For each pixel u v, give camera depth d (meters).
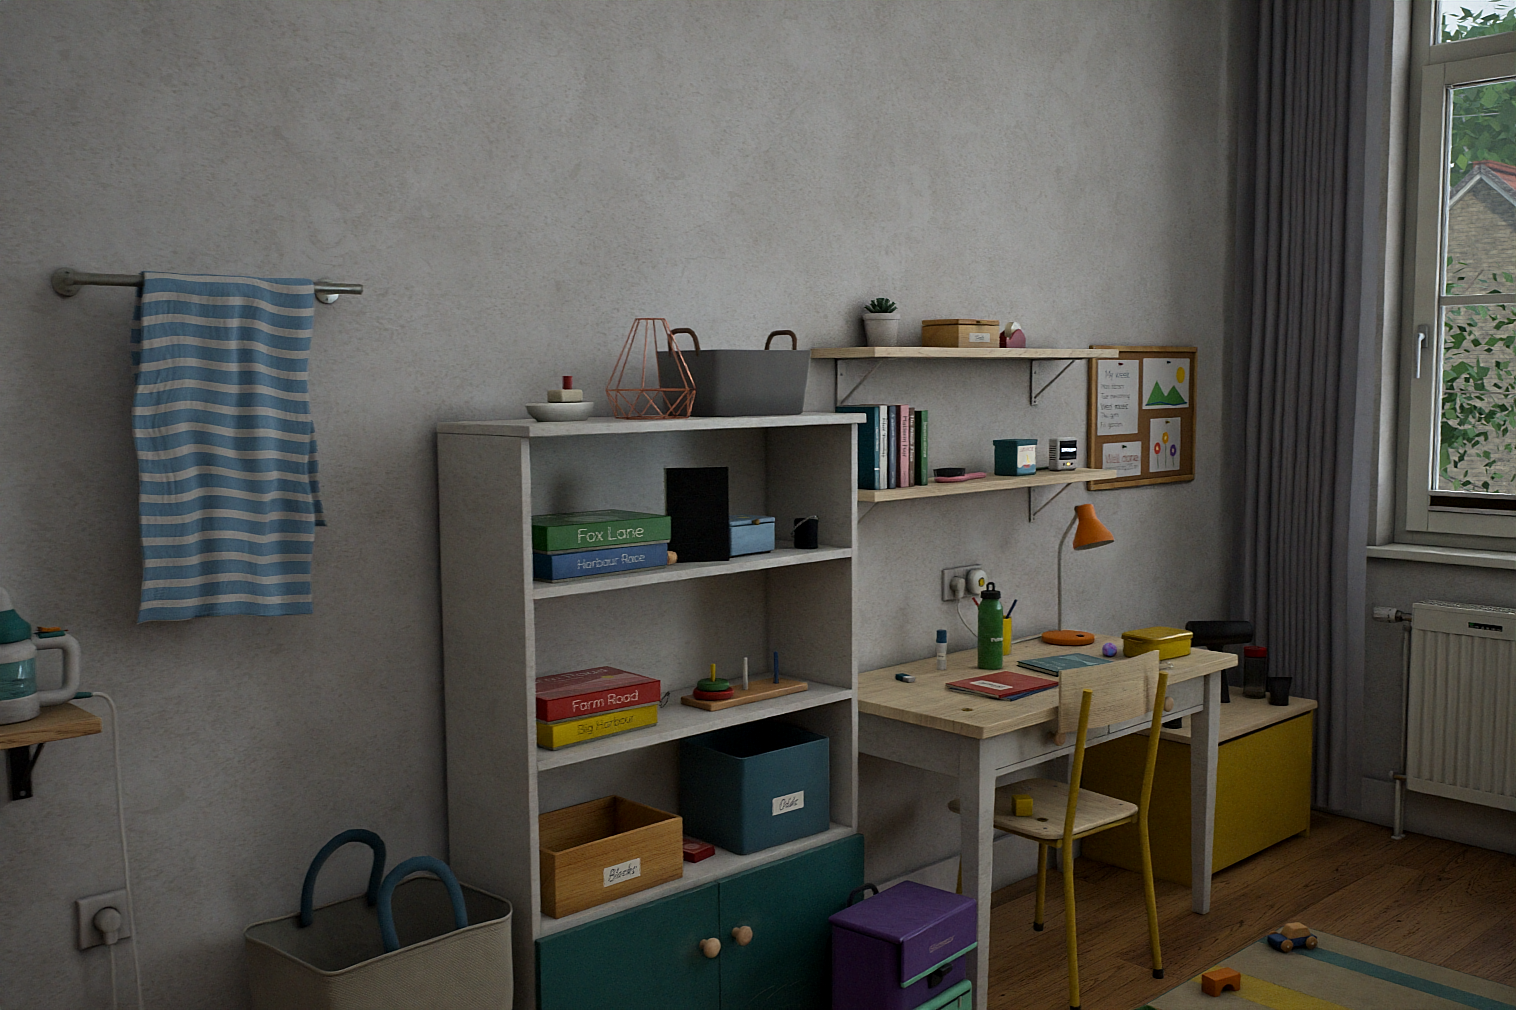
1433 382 4.278
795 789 2.918
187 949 2.342
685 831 2.971
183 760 2.317
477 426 2.471
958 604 3.633
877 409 3.173
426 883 2.579
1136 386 4.164
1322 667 4.252
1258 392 4.350
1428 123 4.230
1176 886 3.861
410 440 2.562
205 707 2.337
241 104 2.313
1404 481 4.378
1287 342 4.262
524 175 2.691
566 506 2.766
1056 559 3.961
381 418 2.520
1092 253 3.985
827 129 3.237
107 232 2.184
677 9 2.918
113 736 2.150
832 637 3.011
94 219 2.170
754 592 3.126
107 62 2.168
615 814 2.849
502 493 2.428
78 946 2.223
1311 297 4.196
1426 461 4.304
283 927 2.401
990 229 3.666
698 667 3.028
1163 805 3.889
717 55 2.999
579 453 2.779
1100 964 3.357
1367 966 3.320
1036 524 3.886
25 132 2.096
